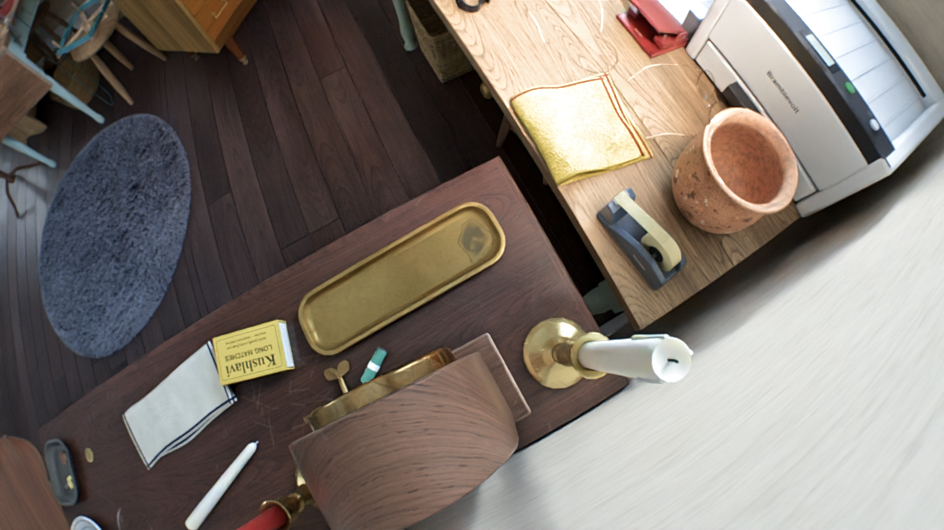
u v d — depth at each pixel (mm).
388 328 503
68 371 1186
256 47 1561
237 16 1345
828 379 207
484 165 557
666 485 220
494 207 542
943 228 243
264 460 456
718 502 172
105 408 455
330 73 1517
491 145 1443
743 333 413
